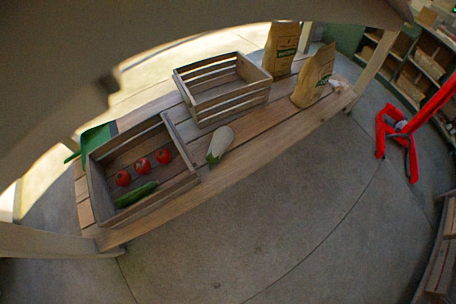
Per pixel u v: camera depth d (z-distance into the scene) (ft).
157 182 1.689
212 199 2.318
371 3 0.570
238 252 1.899
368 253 1.646
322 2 0.456
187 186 1.622
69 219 1.942
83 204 1.580
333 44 1.797
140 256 1.802
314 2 0.444
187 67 2.336
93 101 0.336
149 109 2.462
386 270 1.373
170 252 1.876
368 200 2.152
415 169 2.108
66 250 0.837
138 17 0.258
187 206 1.664
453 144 2.198
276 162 2.633
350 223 1.985
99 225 1.141
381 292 1.164
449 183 1.904
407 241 1.539
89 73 0.279
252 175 2.518
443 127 2.535
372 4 0.582
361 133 2.953
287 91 2.664
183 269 1.752
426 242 1.359
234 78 2.806
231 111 2.237
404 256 1.396
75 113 0.318
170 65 4.317
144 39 0.308
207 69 2.559
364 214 2.028
